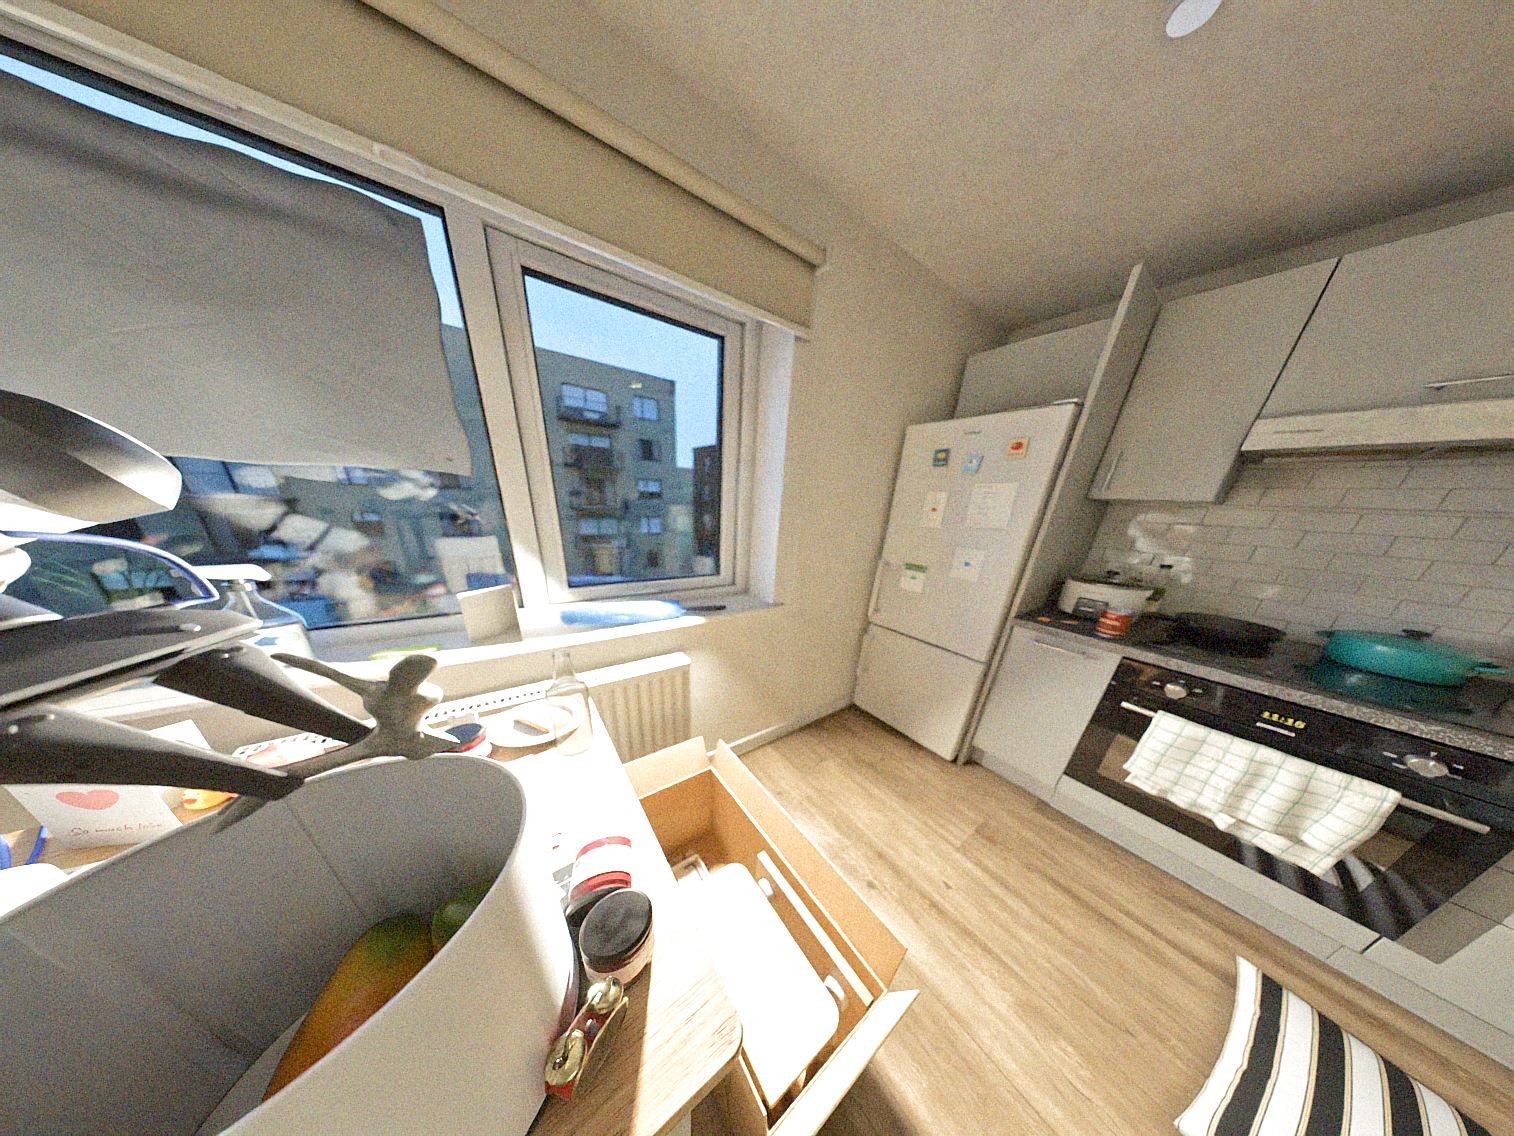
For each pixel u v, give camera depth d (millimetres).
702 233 805
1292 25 588
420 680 203
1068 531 1283
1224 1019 790
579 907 384
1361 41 603
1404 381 800
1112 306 1366
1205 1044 750
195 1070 261
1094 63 651
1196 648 1026
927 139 802
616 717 1023
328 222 637
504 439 867
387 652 783
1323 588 1107
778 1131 446
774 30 630
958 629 1374
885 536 1615
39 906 199
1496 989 706
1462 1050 762
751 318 1106
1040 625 1182
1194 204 928
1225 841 931
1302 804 782
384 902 350
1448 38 593
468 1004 201
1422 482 963
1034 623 1195
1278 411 931
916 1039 735
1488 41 594
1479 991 720
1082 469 1148
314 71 486
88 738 145
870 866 1081
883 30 622
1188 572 1321
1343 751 771
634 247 745
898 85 702
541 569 1009
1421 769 693
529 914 249
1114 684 1055
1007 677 1330
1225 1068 677
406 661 186
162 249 560
